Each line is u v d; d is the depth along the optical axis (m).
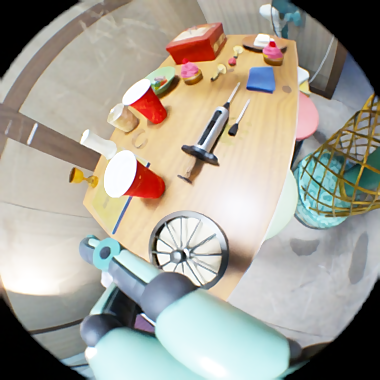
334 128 0.551
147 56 0.420
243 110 0.260
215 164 0.268
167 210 0.287
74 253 0.471
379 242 0.240
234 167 0.251
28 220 0.273
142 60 0.415
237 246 0.218
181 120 0.329
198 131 0.301
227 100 0.290
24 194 0.251
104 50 0.279
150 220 0.299
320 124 0.606
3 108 0.110
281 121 0.228
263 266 0.615
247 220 0.221
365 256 0.295
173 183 0.296
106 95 0.385
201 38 0.277
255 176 0.232
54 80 0.212
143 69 0.444
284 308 0.480
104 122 0.430
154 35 0.375
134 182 0.207
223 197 0.248
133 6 0.212
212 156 0.239
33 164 0.261
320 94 0.600
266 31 0.418
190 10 0.384
